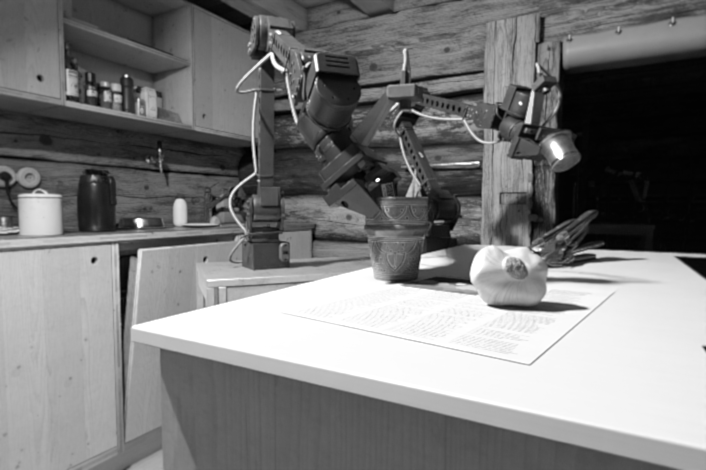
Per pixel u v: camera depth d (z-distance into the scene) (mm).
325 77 542
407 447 252
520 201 2082
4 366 1339
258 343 304
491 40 2098
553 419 199
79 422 1538
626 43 1854
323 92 533
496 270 401
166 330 336
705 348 301
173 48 2317
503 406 210
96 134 2169
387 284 541
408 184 2422
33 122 1931
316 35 2622
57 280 1460
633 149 5150
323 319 367
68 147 2057
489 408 213
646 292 494
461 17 2212
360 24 2481
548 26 2021
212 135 2461
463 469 236
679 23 1767
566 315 383
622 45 1862
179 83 2309
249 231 1098
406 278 563
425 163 1381
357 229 2590
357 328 343
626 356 279
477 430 232
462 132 2259
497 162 2109
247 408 310
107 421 1625
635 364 265
